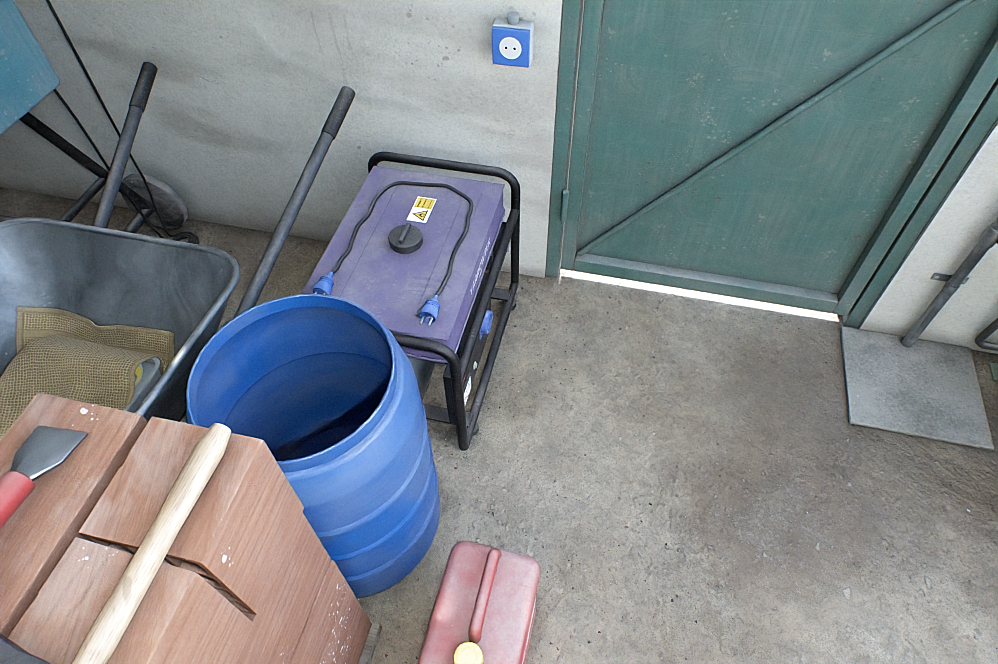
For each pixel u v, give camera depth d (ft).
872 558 4.896
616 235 6.234
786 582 4.805
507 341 6.238
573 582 4.845
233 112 6.048
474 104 5.340
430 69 5.193
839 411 5.675
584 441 5.561
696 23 4.559
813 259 5.875
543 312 6.447
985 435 5.453
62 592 2.214
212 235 7.251
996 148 4.565
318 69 5.454
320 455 3.276
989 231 4.932
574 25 4.669
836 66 4.548
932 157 4.763
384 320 4.620
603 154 5.573
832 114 4.815
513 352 6.156
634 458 5.451
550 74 4.970
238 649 2.660
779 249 5.884
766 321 6.305
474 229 5.168
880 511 5.117
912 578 4.799
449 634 3.765
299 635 3.326
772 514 5.125
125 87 6.142
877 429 5.558
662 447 5.507
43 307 4.764
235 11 5.227
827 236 5.649
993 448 5.383
